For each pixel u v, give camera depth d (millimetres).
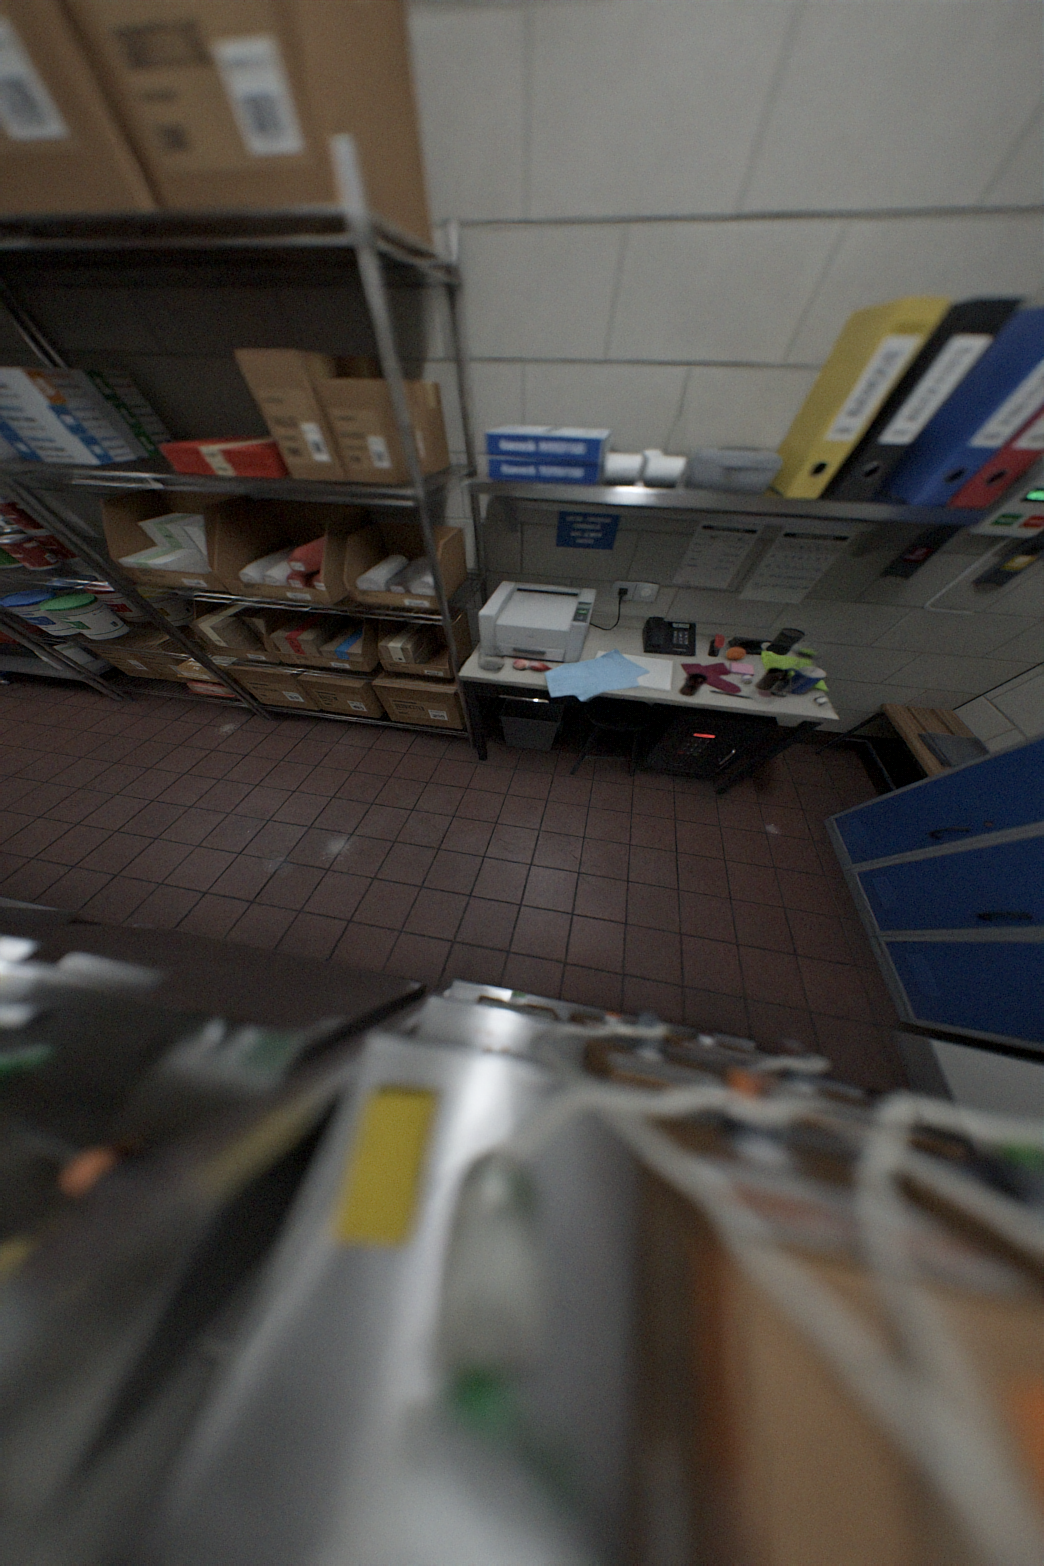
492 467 885
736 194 631
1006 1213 256
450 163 652
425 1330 177
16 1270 135
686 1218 267
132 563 1189
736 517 1063
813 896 1387
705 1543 189
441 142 635
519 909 1336
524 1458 261
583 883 1406
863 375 653
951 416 750
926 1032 1101
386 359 622
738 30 522
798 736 1238
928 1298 207
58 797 1640
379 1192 324
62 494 1388
